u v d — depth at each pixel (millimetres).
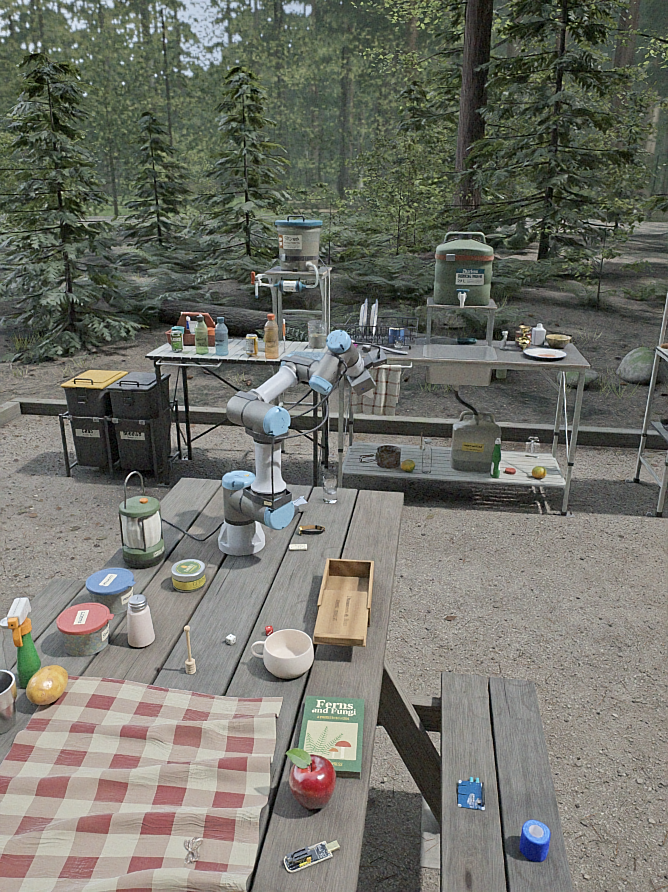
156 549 1818
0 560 3320
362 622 1522
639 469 4220
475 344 3955
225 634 1554
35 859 1033
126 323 7130
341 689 1388
